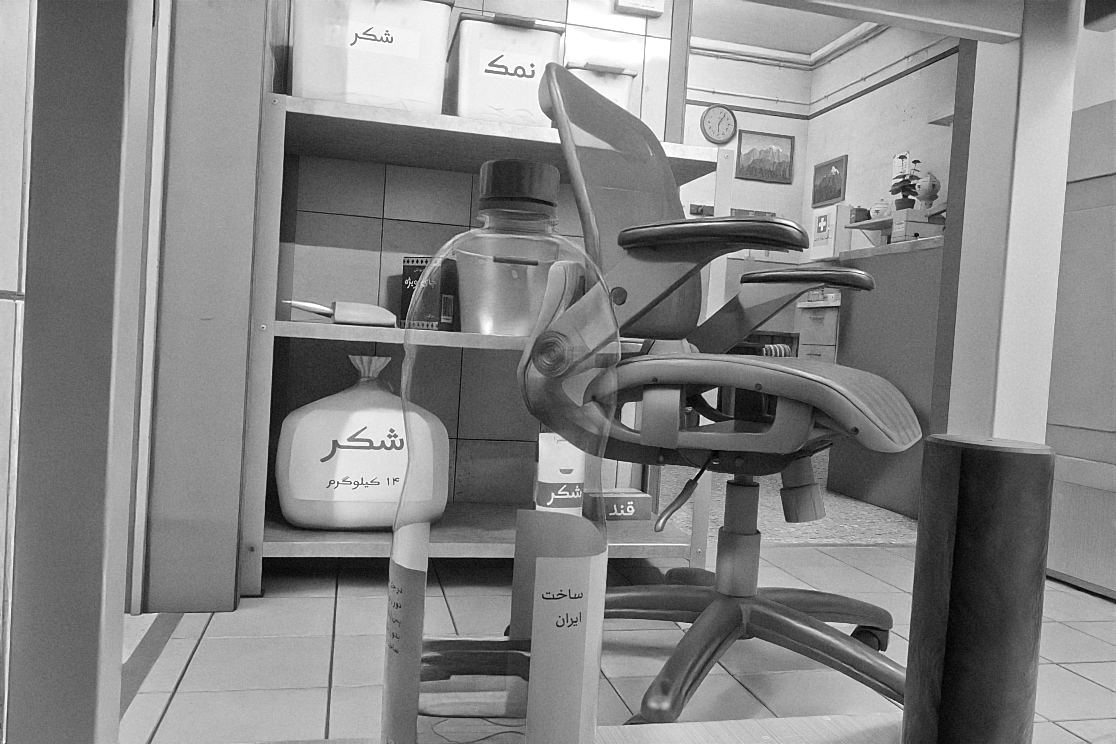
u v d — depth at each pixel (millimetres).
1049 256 509
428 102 1611
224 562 1430
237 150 1404
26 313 384
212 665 1211
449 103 1832
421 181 1949
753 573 1257
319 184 1897
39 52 380
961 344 534
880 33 5672
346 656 1277
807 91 6516
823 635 1159
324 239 1905
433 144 1691
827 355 5227
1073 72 507
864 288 1447
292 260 1887
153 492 1399
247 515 1514
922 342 2707
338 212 1909
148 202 1377
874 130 5679
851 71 5988
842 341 3150
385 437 1643
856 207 5836
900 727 522
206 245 1400
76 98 384
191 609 1421
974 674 383
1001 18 492
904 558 2158
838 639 1146
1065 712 1237
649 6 2023
